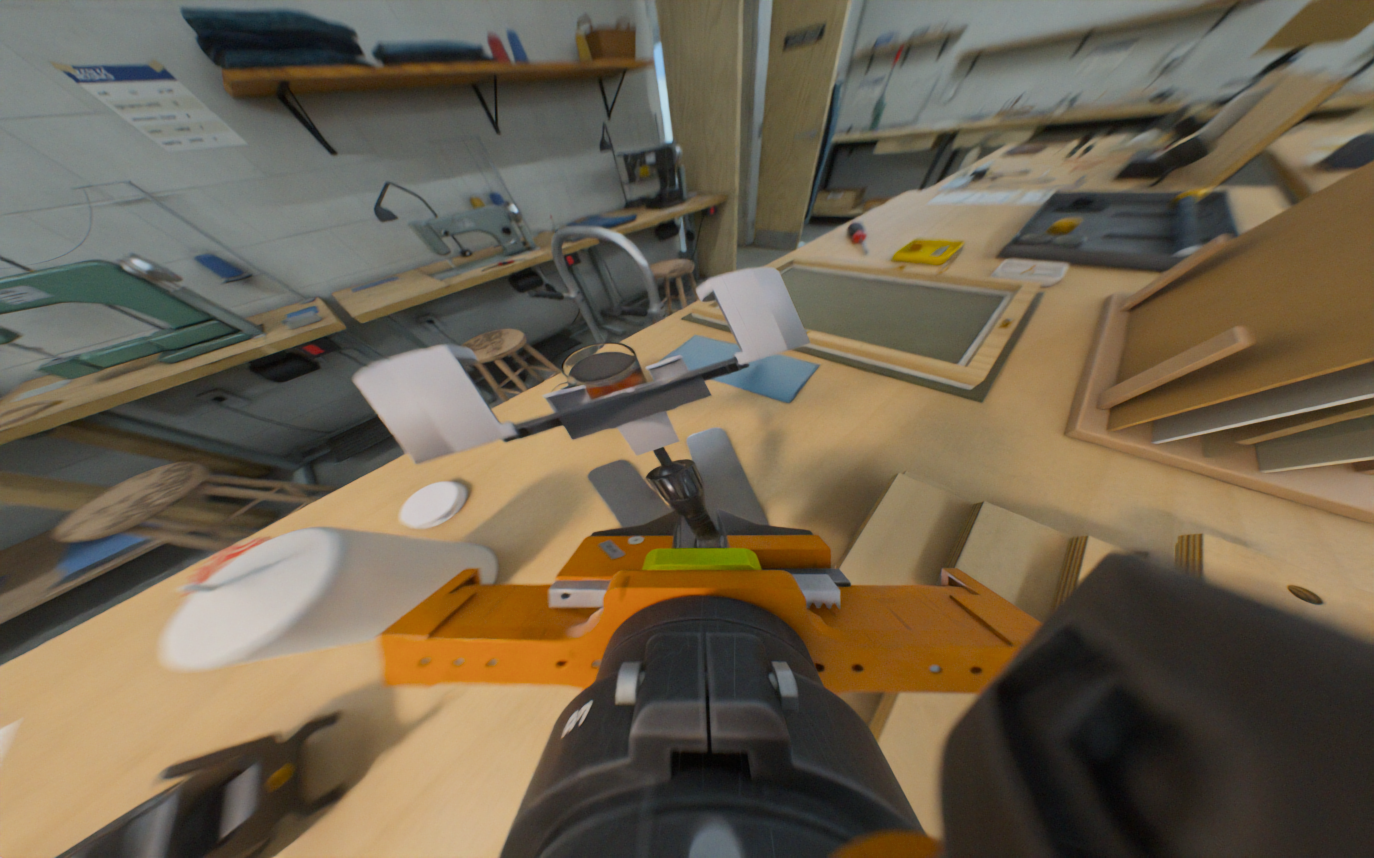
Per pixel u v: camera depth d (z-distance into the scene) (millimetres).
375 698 189
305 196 1158
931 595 93
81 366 877
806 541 113
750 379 370
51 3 742
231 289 1167
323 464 1508
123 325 1058
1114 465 242
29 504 847
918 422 295
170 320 931
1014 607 86
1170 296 325
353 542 153
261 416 1437
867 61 2646
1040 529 177
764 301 61
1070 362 331
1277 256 253
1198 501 215
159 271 864
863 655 76
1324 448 197
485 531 264
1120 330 341
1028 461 253
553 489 288
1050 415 283
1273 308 218
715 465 282
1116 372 297
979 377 299
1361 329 167
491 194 1492
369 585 150
